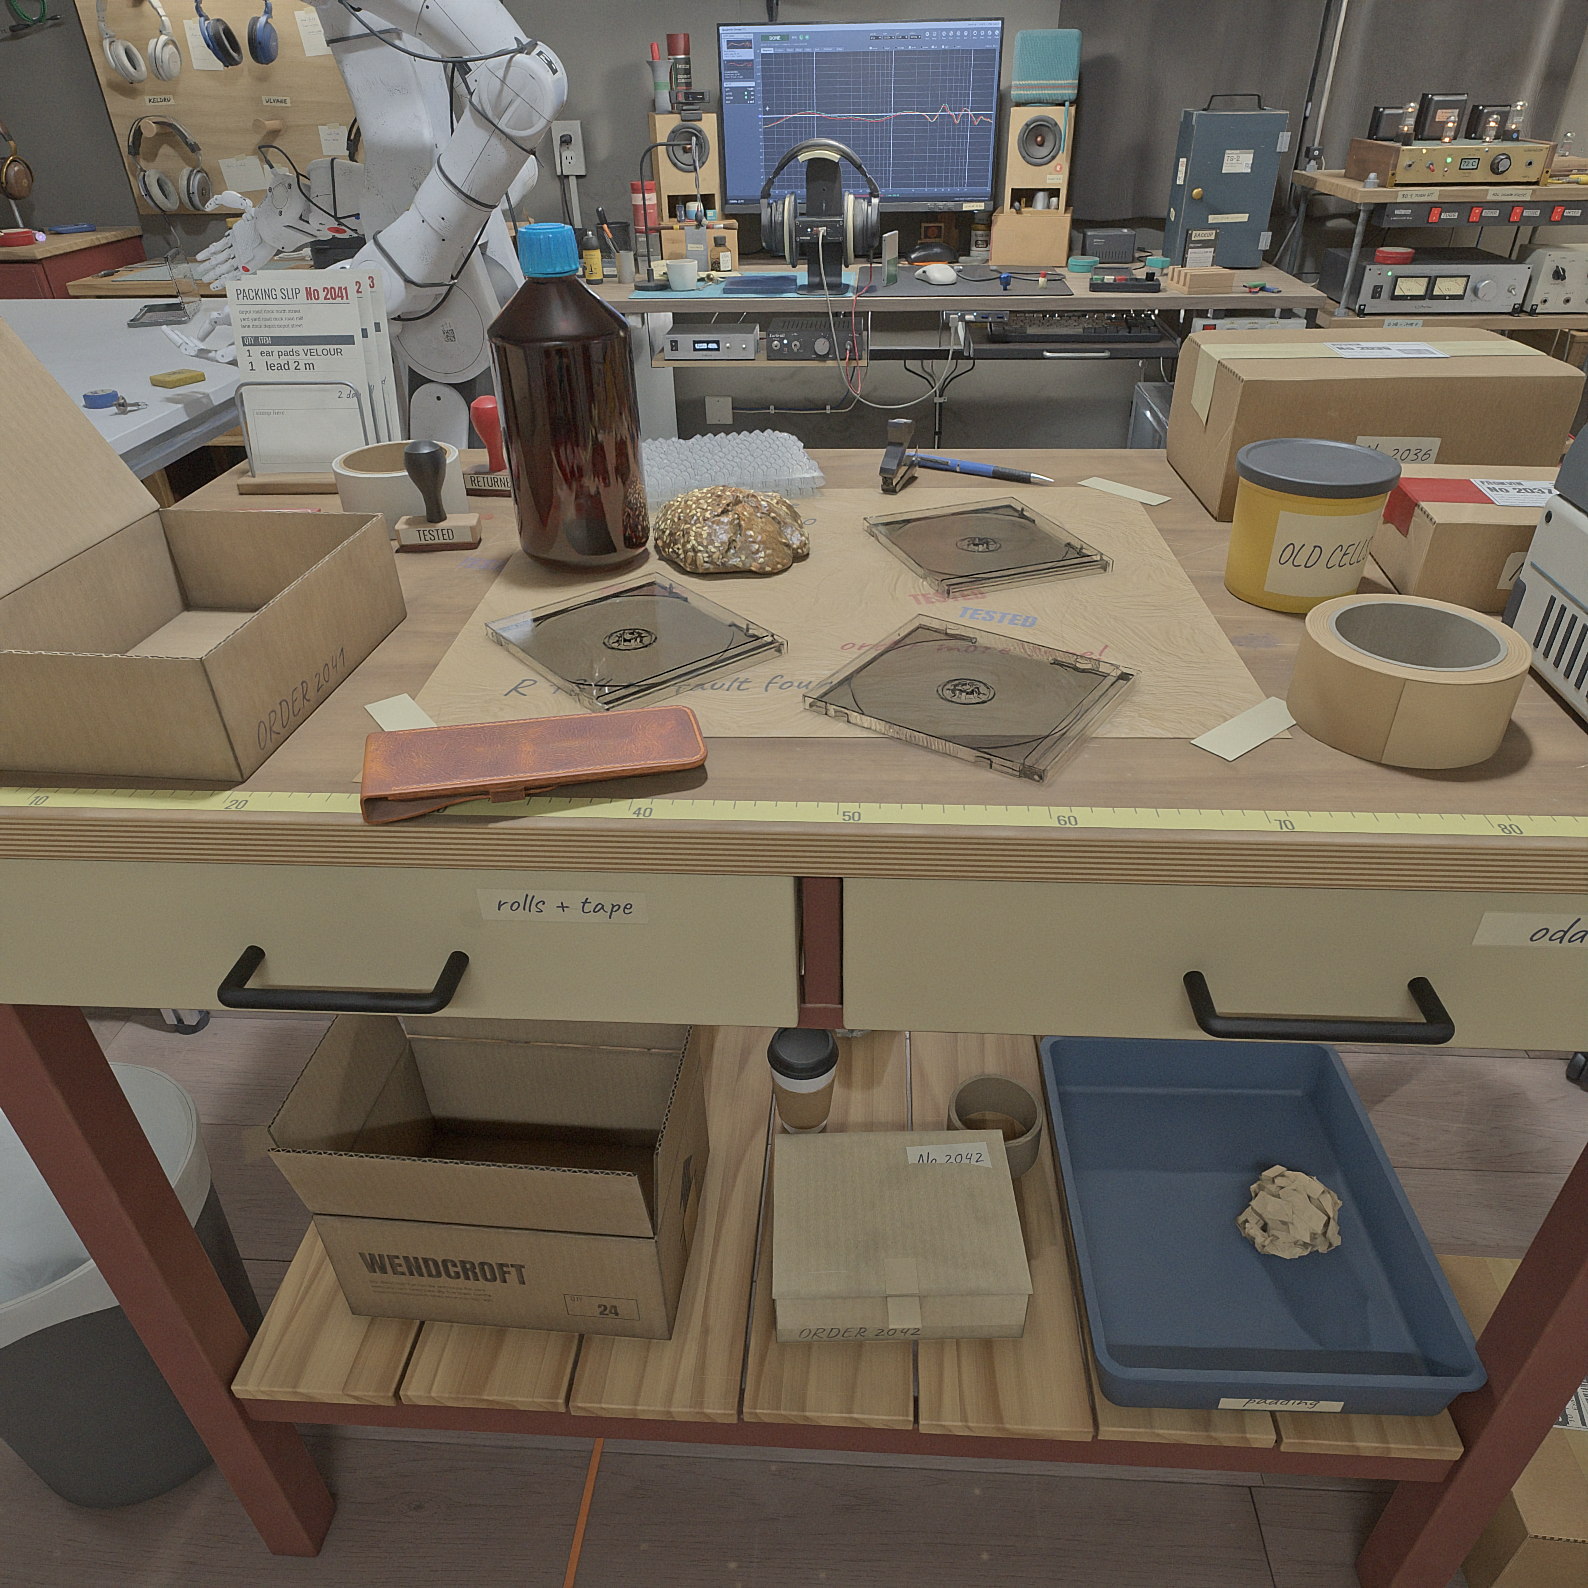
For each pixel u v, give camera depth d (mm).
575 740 550
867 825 516
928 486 919
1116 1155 1045
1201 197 2448
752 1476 1090
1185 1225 982
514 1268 866
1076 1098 1103
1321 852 502
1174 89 2579
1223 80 2574
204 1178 1024
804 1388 870
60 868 566
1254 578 703
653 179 2786
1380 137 2328
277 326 905
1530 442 801
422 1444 1120
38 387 647
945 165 2495
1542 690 612
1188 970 560
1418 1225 907
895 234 2374
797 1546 1038
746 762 563
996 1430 847
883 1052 1162
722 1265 960
